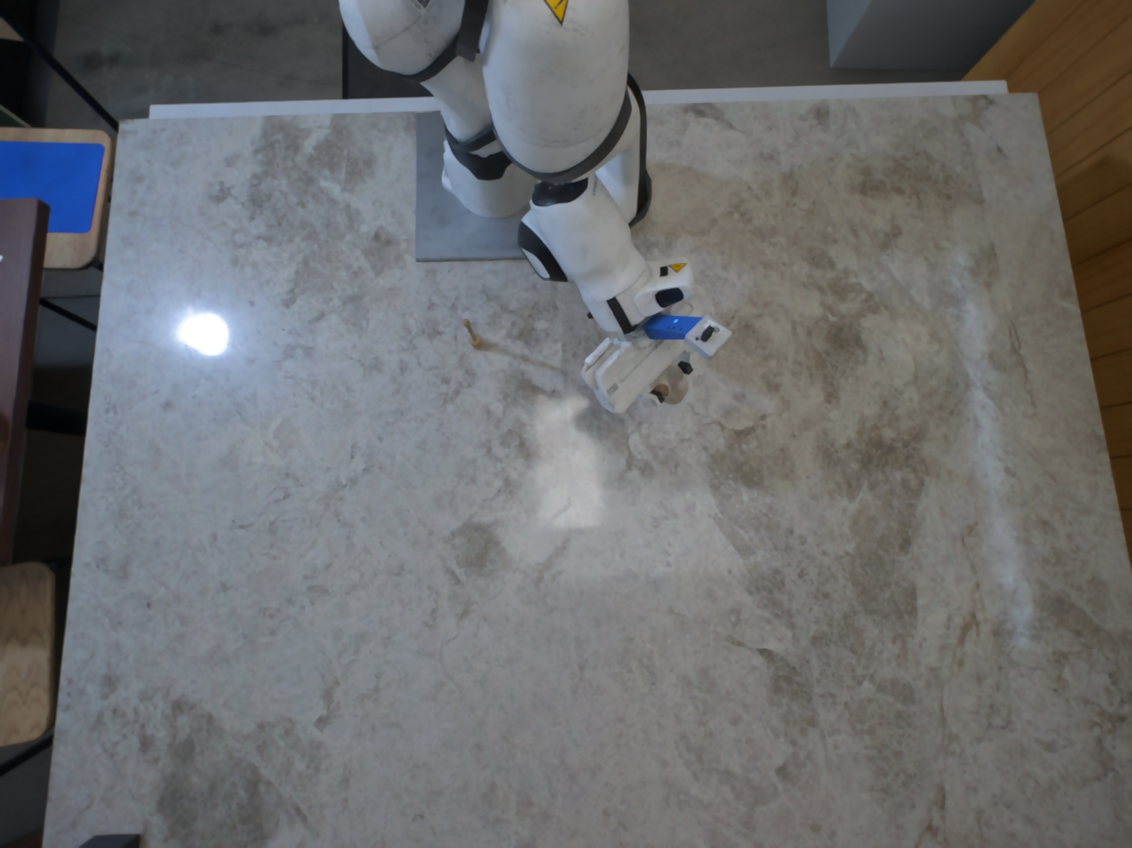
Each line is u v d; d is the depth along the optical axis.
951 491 0.824
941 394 0.848
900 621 0.793
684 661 0.783
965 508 0.820
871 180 0.906
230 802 0.752
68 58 1.833
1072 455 0.833
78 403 1.643
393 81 1.812
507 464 0.828
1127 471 1.152
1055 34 1.270
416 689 0.776
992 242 0.889
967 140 0.919
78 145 1.277
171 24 1.855
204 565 0.803
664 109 0.927
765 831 0.748
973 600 0.798
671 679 0.779
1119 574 0.805
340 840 0.745
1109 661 0.785
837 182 0.906
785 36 1.854
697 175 0.907
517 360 0.855
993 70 1.449
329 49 1.841
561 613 0.794
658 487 0.823
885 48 1.749
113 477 0.824
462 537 0.811
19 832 1.454
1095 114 1.186
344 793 0.754
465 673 0.780
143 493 0.820
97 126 1.792
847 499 0.821
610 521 0.815
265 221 0.892
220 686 0.776
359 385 0.848
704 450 0.833
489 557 0.806
